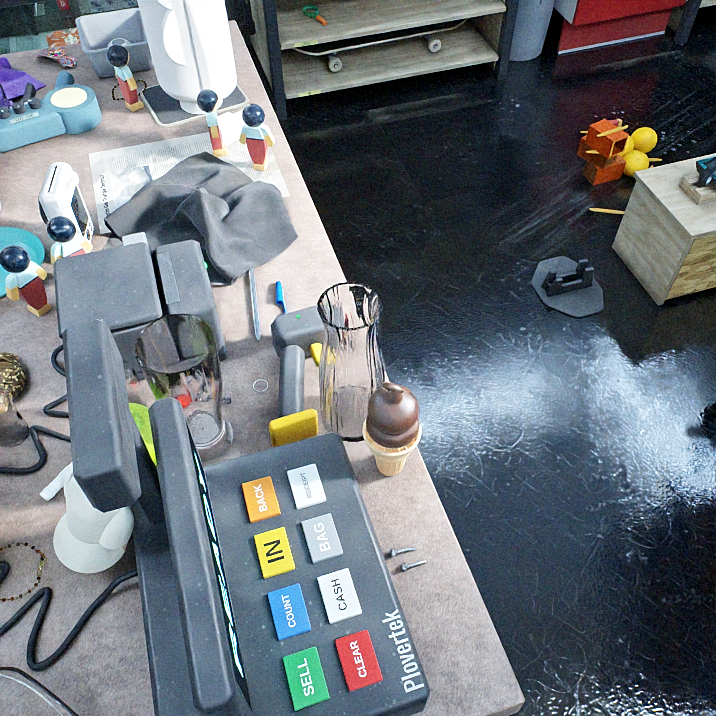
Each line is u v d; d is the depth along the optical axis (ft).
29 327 3.229
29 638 2.369
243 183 3.842
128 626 2.408
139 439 2.095
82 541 2.341
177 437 2.096
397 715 2.145
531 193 8.474
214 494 2.525
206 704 1.660
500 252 7.858
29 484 2.740
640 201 7.213
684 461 6.229
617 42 10.558
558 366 6.877
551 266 7.690
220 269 3.379
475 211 8.283
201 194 3.455
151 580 2.336
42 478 2.756
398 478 2.744
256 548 2.400
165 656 2.190
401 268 7.715
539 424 6.470
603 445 6.331
